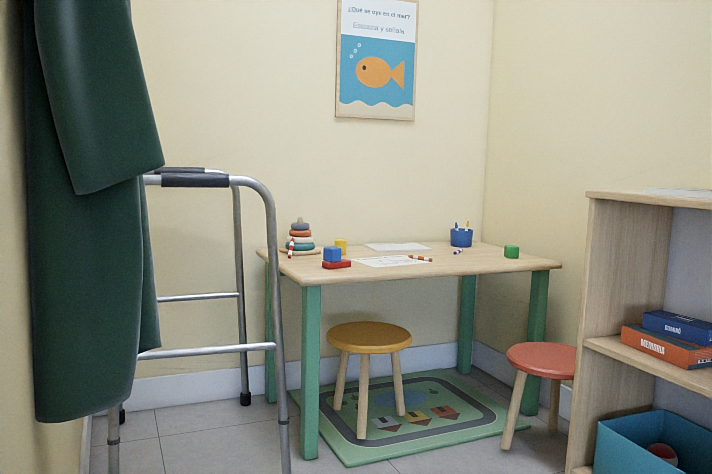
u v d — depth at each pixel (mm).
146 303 813
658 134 1586
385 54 2081
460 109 2253
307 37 1971
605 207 1424
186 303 1935
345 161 2091
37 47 663
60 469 949
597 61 1778
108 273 745
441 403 2015
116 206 737
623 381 1540
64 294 690
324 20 1986
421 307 2310
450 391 2121
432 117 2208
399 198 2201
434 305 2333
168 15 1785
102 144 681
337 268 1667
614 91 1722
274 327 1395
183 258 1910
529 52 2066
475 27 2228
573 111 1880
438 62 2185
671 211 1522
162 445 1689
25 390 631
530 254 2099
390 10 2064
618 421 1483
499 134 2244
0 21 547
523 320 2146
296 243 1864
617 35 1703
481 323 2393
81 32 649
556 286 1979
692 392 1486
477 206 2349
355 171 2112
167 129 1833
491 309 2327
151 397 1920
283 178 2008
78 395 706
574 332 1907
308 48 1978
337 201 2101
